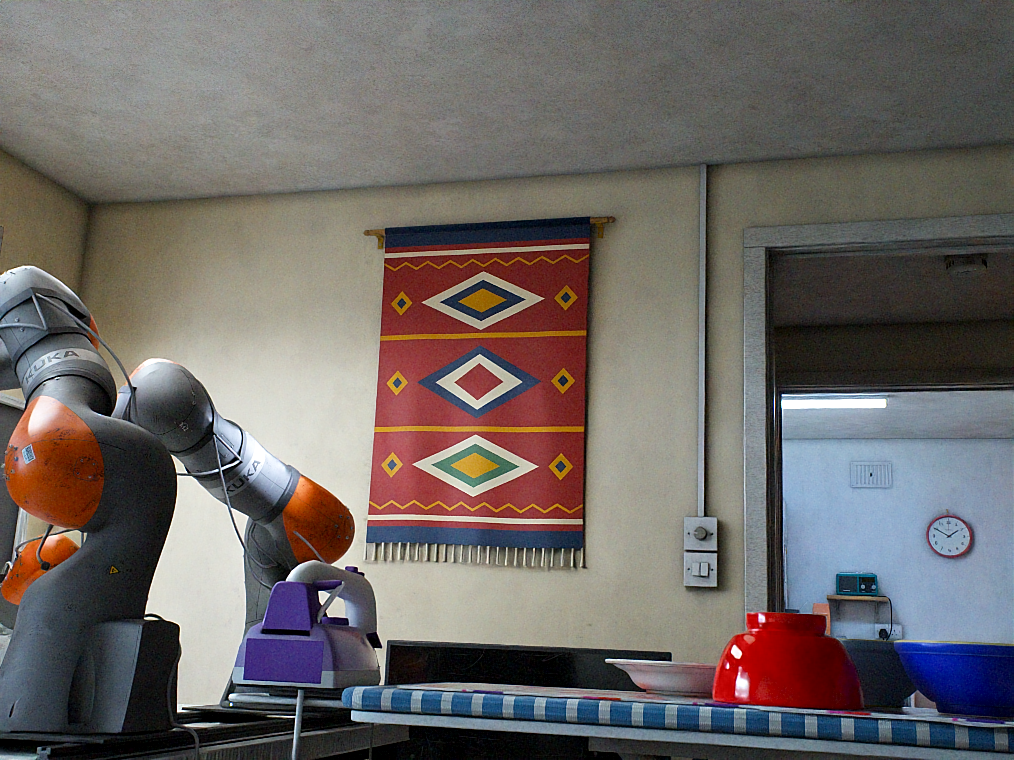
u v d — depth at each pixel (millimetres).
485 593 3202
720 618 3025
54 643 1608
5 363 2024
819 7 2501
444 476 3297
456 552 3249
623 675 2848
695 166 3322
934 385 4660
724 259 3238
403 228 3478
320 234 3591
